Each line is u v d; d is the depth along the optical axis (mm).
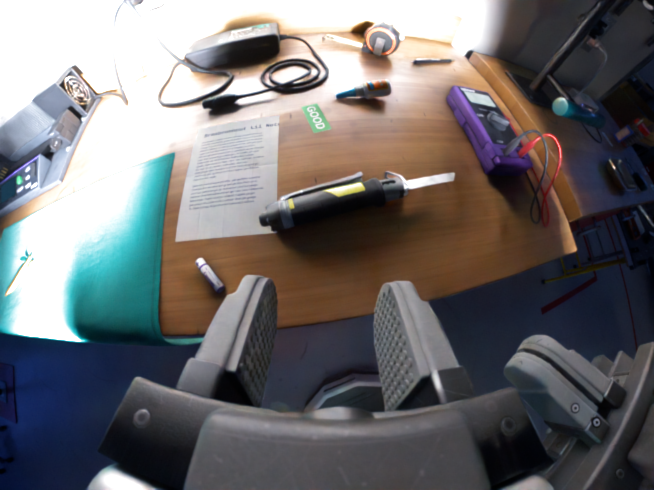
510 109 355
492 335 1015
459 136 275
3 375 706
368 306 207
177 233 225
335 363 990
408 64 330
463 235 229
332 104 284
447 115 288
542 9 234
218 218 231
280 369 976
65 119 243
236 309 67
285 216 205
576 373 57
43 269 203
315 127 269
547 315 1032
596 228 334
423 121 280
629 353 866
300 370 977
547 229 235
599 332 961
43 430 651
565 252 225
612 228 1255
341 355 1002
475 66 404
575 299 1055
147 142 270
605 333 952
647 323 929
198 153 258
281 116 276
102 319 186
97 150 273
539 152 316
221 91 298
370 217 233
